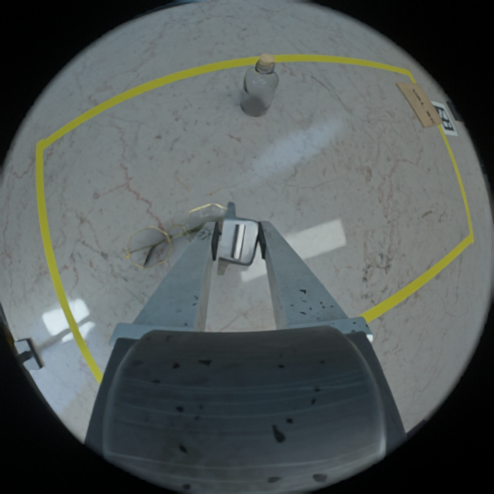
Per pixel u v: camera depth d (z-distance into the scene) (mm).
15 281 230
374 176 282
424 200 293
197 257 117
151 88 251
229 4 258
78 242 245
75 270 245
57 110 234
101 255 249
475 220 317
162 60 251
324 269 275
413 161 291
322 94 274
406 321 291
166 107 254
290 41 270
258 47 265
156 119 253
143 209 254
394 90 290
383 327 286
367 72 284
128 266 253
